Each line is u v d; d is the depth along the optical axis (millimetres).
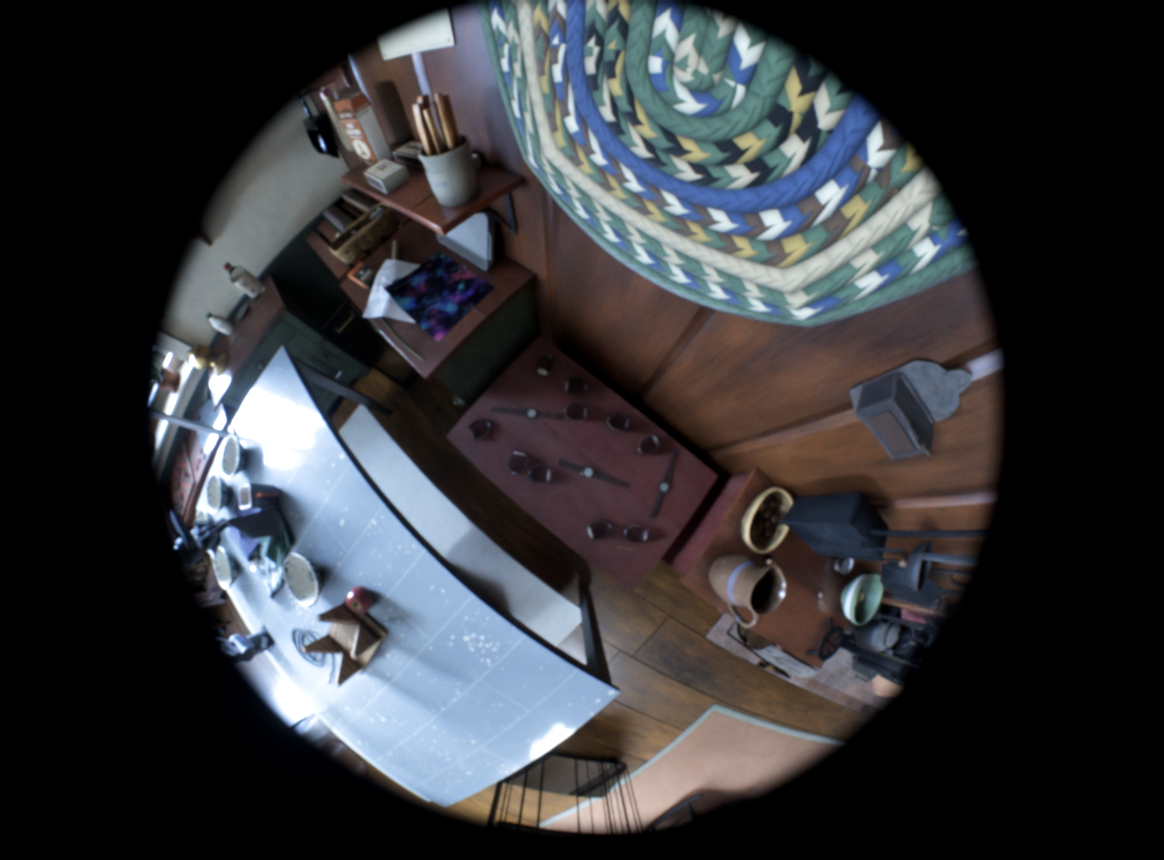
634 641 1227
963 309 122
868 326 247
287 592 500
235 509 538
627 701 1116
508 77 169
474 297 715
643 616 1267
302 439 627
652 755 978
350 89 346
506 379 935
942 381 184
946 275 82
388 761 359
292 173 623
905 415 220
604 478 864
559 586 1301
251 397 648
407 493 1164
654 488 864
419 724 433
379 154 436
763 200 162
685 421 862
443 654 511
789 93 79
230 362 705
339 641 472
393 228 872
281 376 673
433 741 417
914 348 205
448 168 333
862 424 355
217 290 619
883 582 458
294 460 609
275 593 481
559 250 595
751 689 1112
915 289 110
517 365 949
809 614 625
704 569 672
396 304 687
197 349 543
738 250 218
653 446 897
